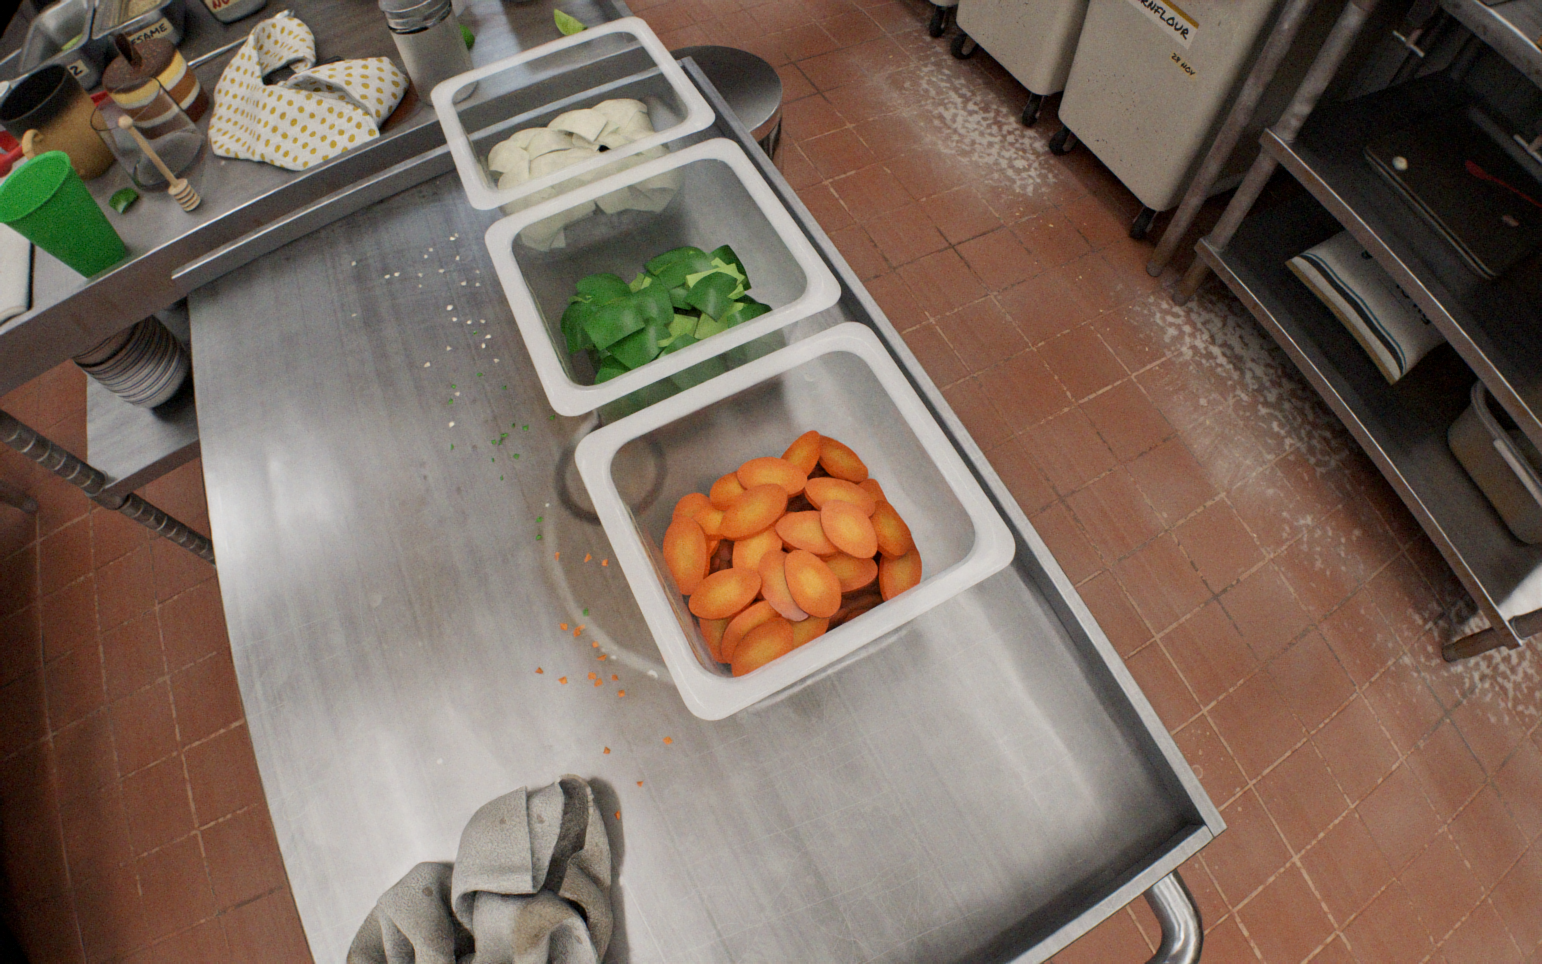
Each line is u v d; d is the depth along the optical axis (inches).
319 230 23.09
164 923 41.28
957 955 14.57
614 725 16.64
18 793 44.11
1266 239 58.38
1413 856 44.58
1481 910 42.54
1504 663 50.54
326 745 16.15
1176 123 55.89
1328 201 45.51
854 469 18.26
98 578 51.89
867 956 14.62
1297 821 46.03
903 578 17.07
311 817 15.41
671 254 20.10
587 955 13.41
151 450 33.87
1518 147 47.13
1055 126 74.82
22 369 21.89
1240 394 60.97
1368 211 44.26
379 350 20.94
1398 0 50.22
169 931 41.09
